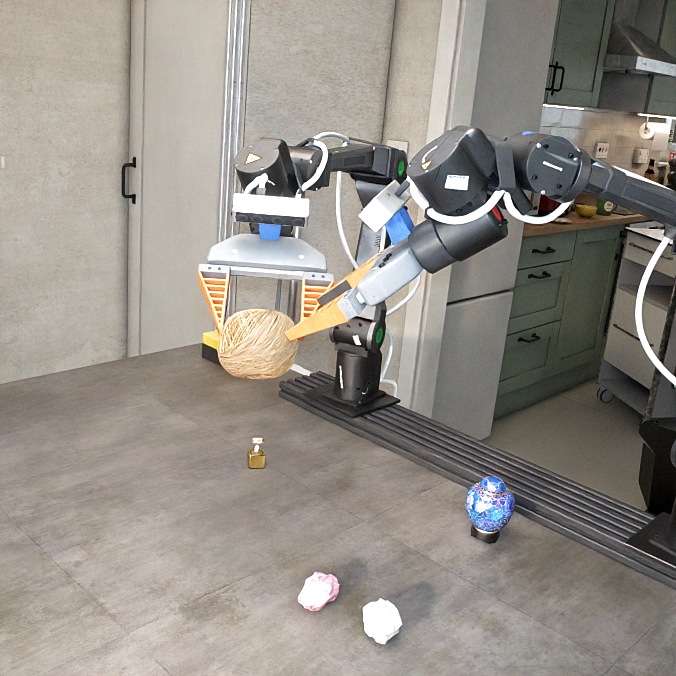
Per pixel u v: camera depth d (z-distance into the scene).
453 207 0.717
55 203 2.357
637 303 0.898
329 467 1.216
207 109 2.176
